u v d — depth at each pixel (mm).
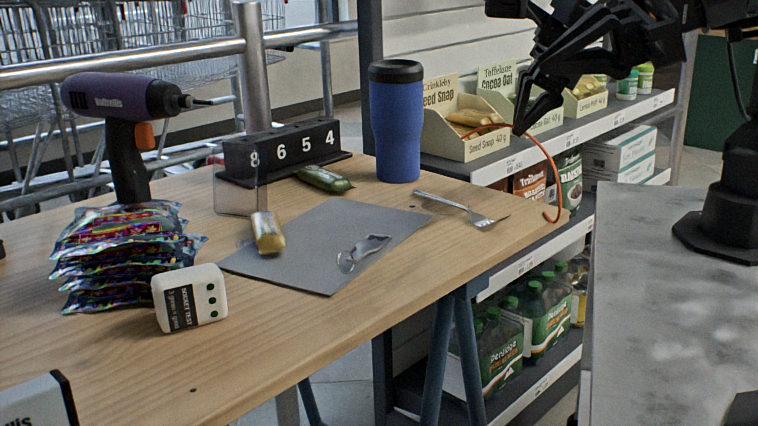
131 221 736
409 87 1009
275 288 761
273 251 814
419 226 907
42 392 505
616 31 650
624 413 752
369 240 853
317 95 4521
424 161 1390
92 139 3469
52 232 896
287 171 1093
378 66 1004
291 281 768
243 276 787
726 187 1156
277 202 994
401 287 764
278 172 1088
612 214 1265
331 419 1729
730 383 802
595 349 864
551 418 1735
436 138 1410
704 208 1162
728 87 3629
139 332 679
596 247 1136
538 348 1687
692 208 1293
